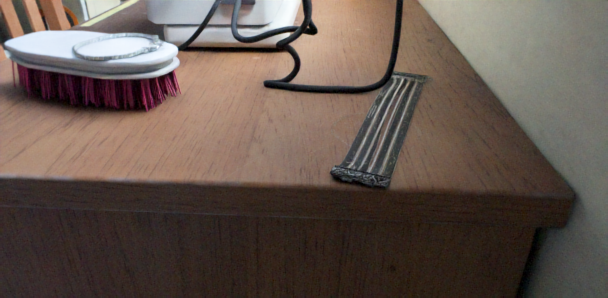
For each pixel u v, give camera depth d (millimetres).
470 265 289
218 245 296
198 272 309
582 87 251
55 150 294
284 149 293
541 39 301
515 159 280
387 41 513
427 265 292
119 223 294
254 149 293
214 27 468
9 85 398
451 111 343
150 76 334
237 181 260
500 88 372
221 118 335
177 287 317
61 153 290
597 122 236
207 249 299
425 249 286
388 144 294
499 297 300
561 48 275
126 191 266
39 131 318
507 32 360
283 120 331
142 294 322
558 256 271
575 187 255
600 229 231
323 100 364
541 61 300
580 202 249
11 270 320
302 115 339
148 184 263
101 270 314
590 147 241
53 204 275
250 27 465
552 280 278
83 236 301
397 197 255
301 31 366
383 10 657
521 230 274
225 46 477
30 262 316
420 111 344
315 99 366
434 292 302
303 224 283
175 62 356
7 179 269
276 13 481
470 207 254
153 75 335
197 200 266
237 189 260
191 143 301
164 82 361
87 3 2732
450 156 283
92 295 326
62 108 353
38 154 289
